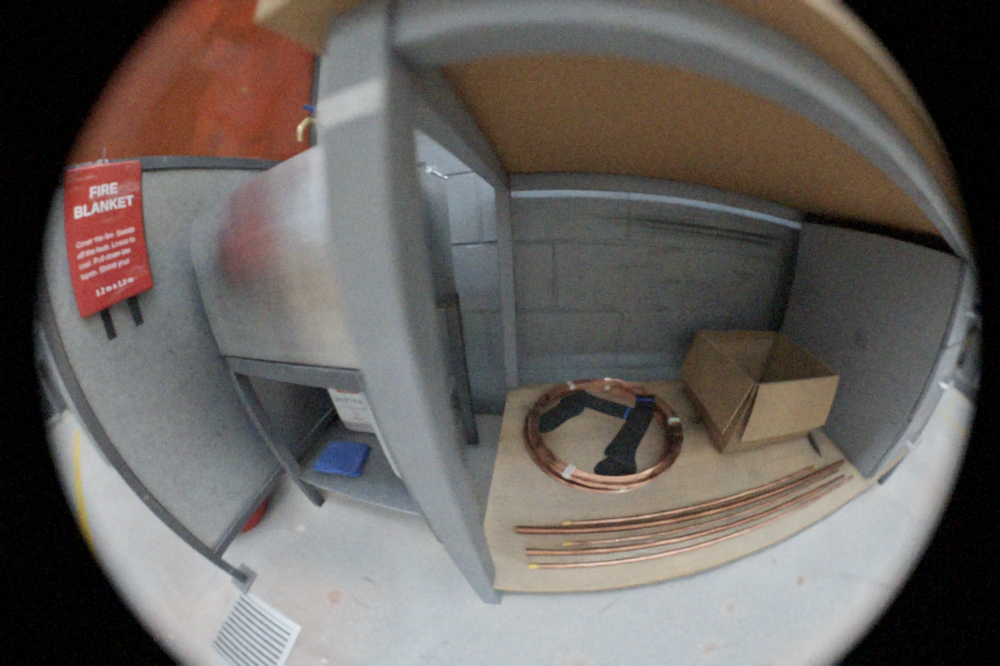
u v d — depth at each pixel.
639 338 0.857
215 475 0.339
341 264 0.111
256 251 0.271
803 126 0.111
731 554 0.264
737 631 0.184
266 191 0.235
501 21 0.065
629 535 0.367
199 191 0.304
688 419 0.631
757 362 0.673
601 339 0.872
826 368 0.396
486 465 0.804
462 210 0.752
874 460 0.201
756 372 0.687
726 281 0.737
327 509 0.588
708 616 0.253
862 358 0.307
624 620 0.313
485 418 1.029
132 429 0.154
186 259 0.310
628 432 0.624
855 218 0.301
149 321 0.225
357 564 0.446
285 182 0.230
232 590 0.230
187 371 0.320
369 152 0.090
